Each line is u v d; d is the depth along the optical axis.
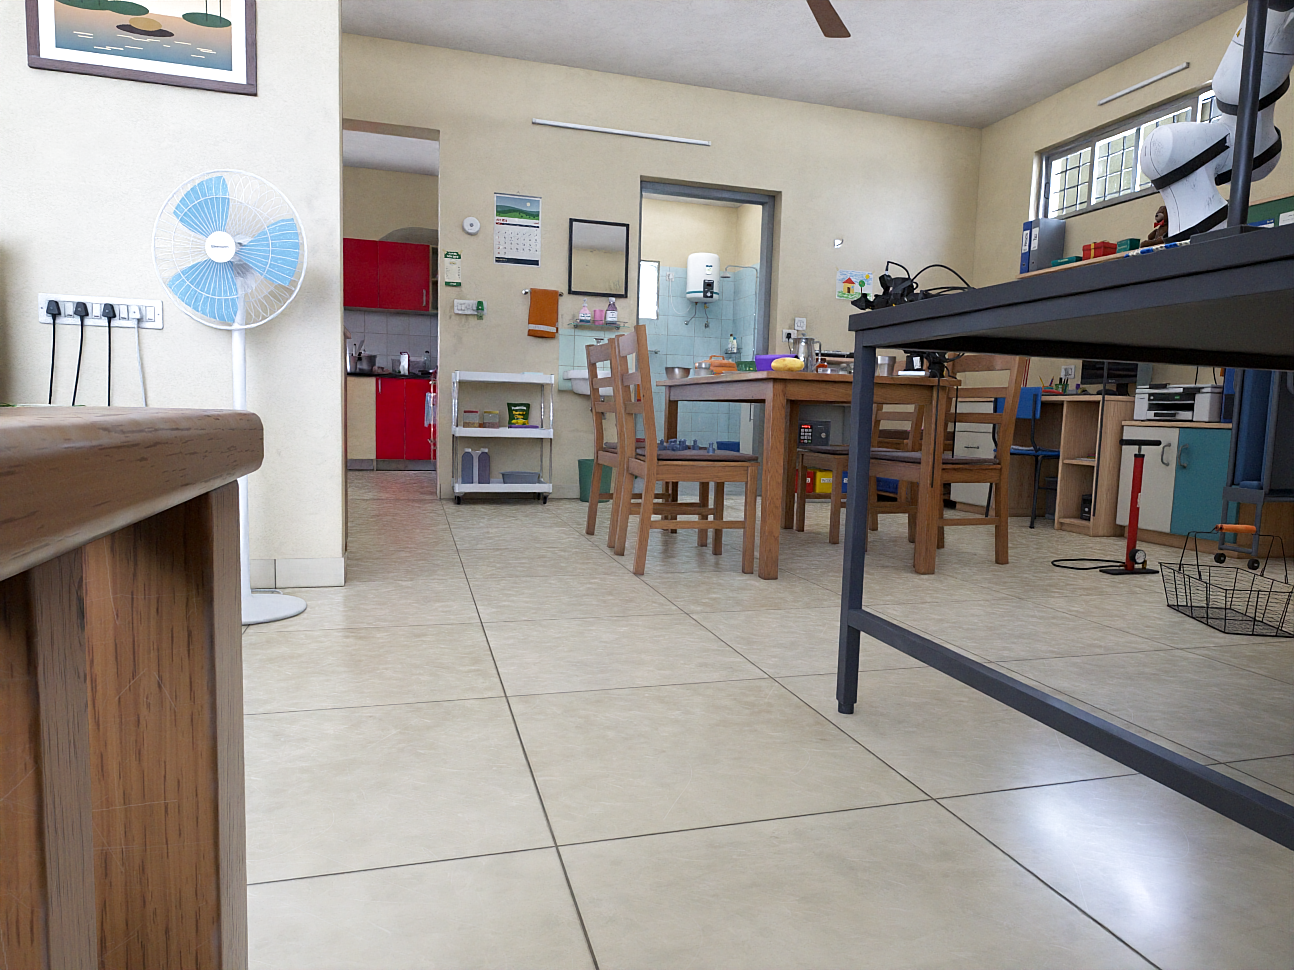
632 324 5.467
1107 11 4.294
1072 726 1.064
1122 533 4.393
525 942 0.911
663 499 4.116
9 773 0.212
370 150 7.020
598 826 1.170
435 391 6.160
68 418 0.179
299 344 2.546
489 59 5.044
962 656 1.315
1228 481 3.587
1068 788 1.337
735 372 3.337
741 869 1.070
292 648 1.971
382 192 7.618
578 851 1.102
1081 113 5.175
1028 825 1.210
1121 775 1.393
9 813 0.213
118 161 2.362
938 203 6.031
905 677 1.887
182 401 2.470
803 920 0.966
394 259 7.394
